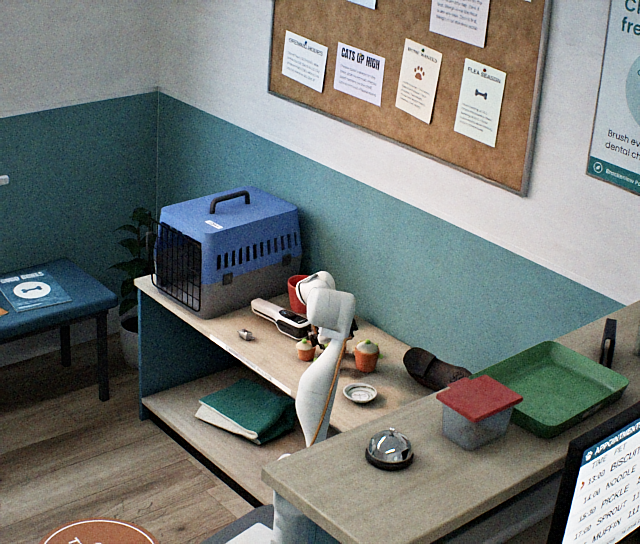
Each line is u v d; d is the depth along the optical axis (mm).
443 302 3187
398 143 3160
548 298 2866
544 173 2783
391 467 1812
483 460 1863
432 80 2999
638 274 2617
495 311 3030
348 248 3473
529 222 2861
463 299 3120
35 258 4048
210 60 3839
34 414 3820
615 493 1779
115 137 4099
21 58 3703
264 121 3670
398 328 3370
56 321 3628
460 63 2907
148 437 3752
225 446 3565
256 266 3447
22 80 3739
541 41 2667
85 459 3595
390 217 3286
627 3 2449
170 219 3402
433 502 1742
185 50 3950
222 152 3905
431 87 3008
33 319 3567
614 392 2026
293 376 3112
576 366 2167
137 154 4198
